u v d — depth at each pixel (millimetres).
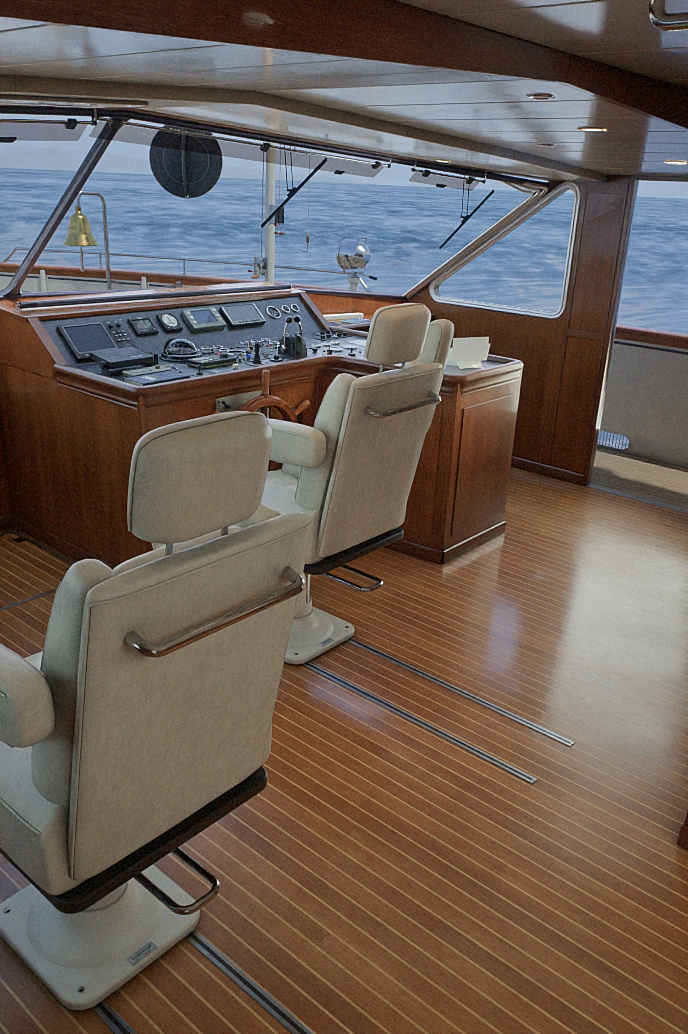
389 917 2138
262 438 1342
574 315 5122
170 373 3622
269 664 1657
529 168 4385
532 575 4080
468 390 3895
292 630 3344
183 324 4338
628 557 4332
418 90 2473
